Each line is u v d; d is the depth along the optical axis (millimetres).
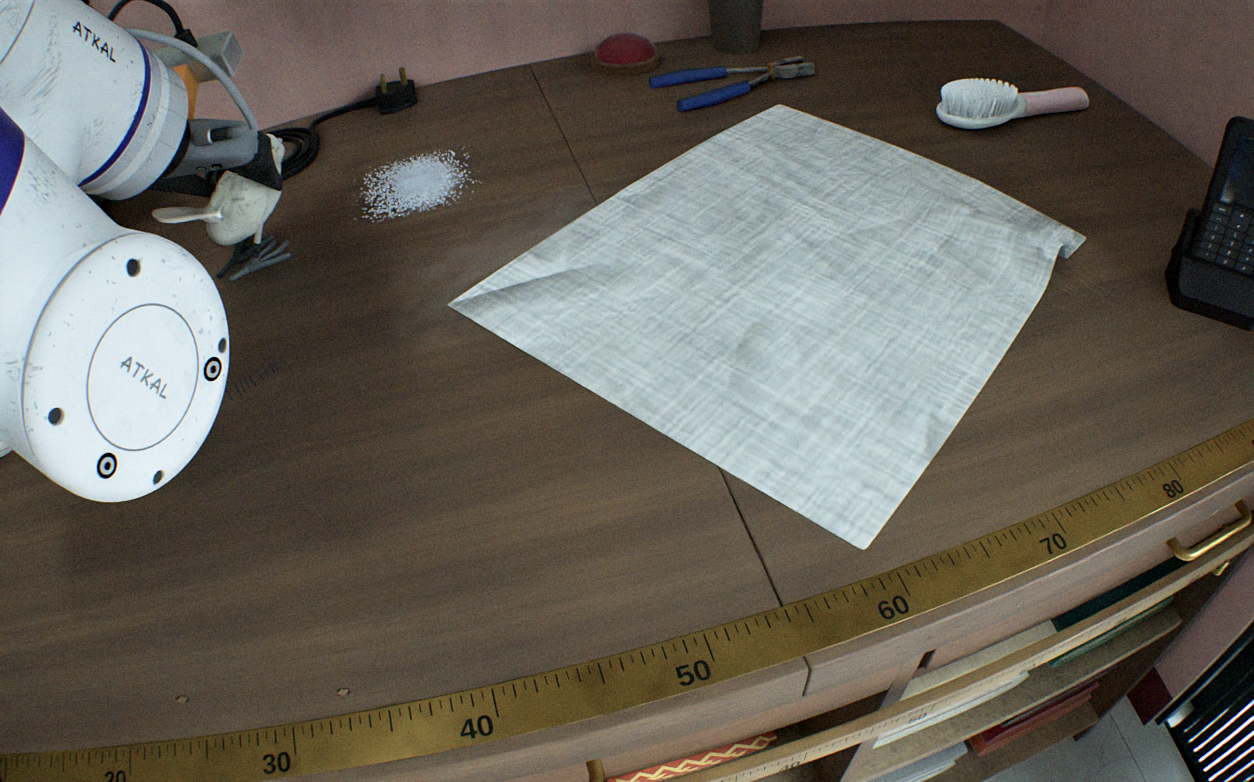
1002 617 385
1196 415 435
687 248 575
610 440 453
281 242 628
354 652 364
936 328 502
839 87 772
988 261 551
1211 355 473
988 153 671
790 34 889
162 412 256
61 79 287
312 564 402
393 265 588
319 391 496
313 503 431
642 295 539
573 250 581
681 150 683
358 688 350
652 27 871
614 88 788
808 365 484
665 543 403
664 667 354
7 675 342
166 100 386
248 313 562
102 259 219
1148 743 1051
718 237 583
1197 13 690
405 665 359
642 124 723
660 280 550
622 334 513
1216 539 474
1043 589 379
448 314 541
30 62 260
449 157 704
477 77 840
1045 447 428
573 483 433
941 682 674
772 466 432
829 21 917
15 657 351
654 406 468
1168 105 800
